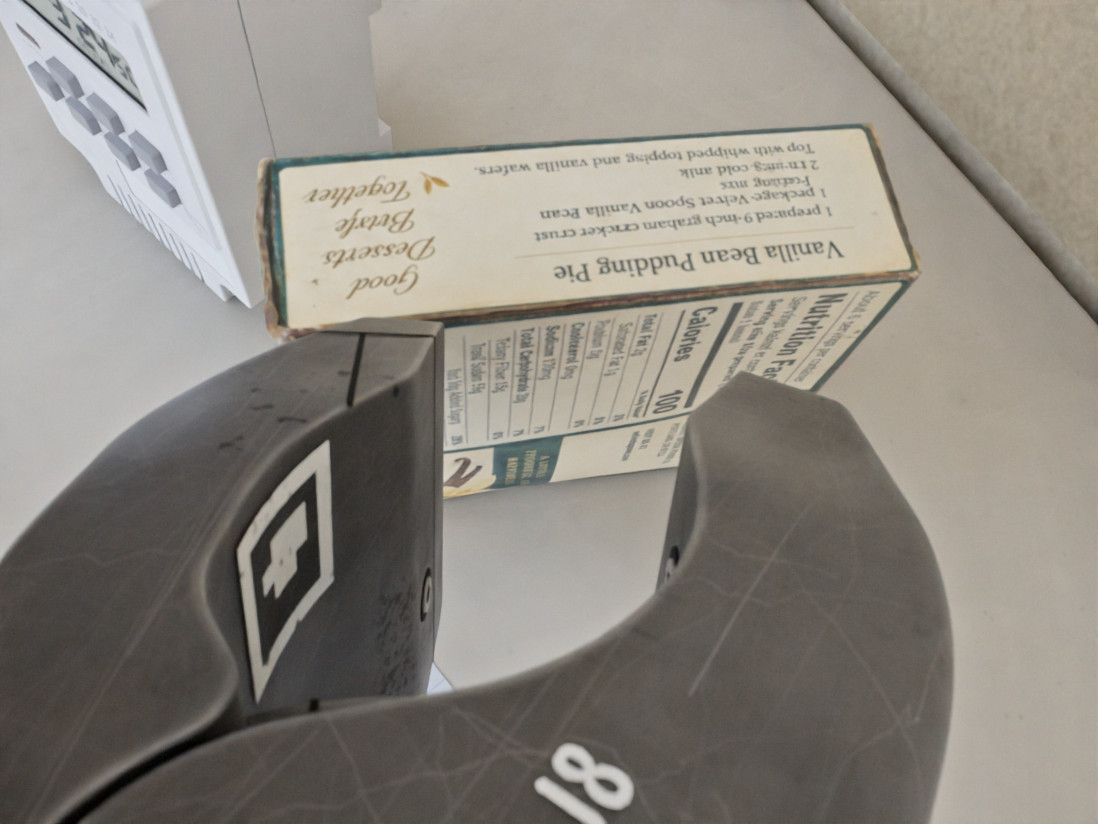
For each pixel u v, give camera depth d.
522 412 0.177
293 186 0.151
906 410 0.248
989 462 0.244
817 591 0.080
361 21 0.184
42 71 0.204
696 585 0.079
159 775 0.059
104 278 0.238
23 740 0.061
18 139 0.253
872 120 0.290
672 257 0.153
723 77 0.291
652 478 0.232
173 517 0.080
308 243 0.149
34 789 0.058
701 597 0.077
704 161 0.160
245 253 0.207
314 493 0.100
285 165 0.152
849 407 0.246
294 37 0.172
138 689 0.065
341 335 0.125
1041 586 0.231
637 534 0.225
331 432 0.100
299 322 0.143
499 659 0.209
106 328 0.233
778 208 0.158
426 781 0.061
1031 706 0.217
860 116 0.290
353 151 0.213
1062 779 0.211
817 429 0.113
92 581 0.073
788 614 0.077
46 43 0.189
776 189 0.160
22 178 0.248
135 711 0.063
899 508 0.096
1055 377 0.257
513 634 0.212
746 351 0.176
